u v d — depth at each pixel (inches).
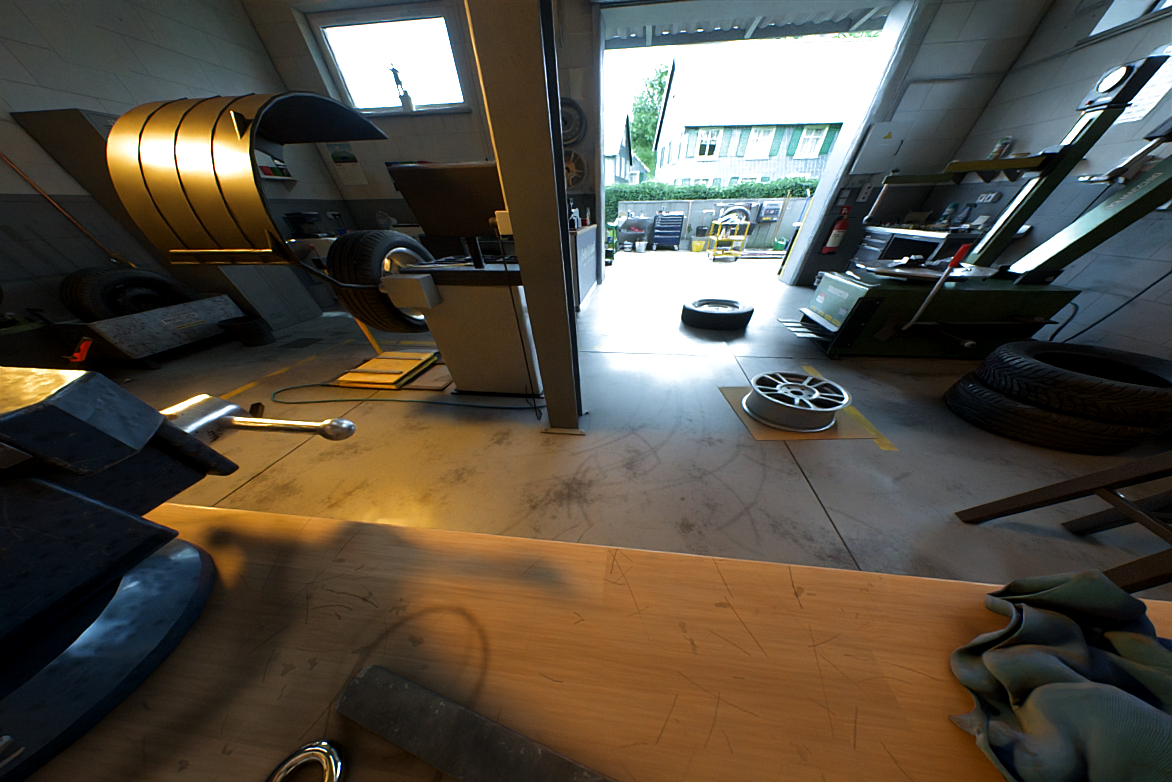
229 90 114.38
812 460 53.79
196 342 108.51
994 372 58.99
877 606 7.35
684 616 7.24
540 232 35.98
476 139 137.31
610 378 80.63
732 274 196.21
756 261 238.55
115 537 6.93
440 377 82.75
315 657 6.69
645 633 6.96
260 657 6.71
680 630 7.00
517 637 6.94
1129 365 55.56
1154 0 83.15
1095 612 6.15
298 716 5.91
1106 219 67.13
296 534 9.25
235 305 105.92
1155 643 5.71
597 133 129.65
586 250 132.75
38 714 5.49
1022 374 54.66
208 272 101.58
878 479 49.87
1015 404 55.43
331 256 53.34
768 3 106.44
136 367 89.90
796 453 55.36
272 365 91.08
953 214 122.73
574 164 139.91
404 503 47.40
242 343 103.25
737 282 176.15
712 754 5.42
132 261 95.79
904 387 74.22
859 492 47.71
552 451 56.92
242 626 7.22
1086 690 4.90
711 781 5.16
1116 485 31.52
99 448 6.08
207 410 9.03
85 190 86.75
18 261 78.24
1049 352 60.16
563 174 35.54
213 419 9.04
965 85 110.95
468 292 55.99
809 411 56.70
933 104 115.05
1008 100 107.00
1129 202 65.02
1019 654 5.69
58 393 5.75
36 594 6.04
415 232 151.83
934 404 67.85
